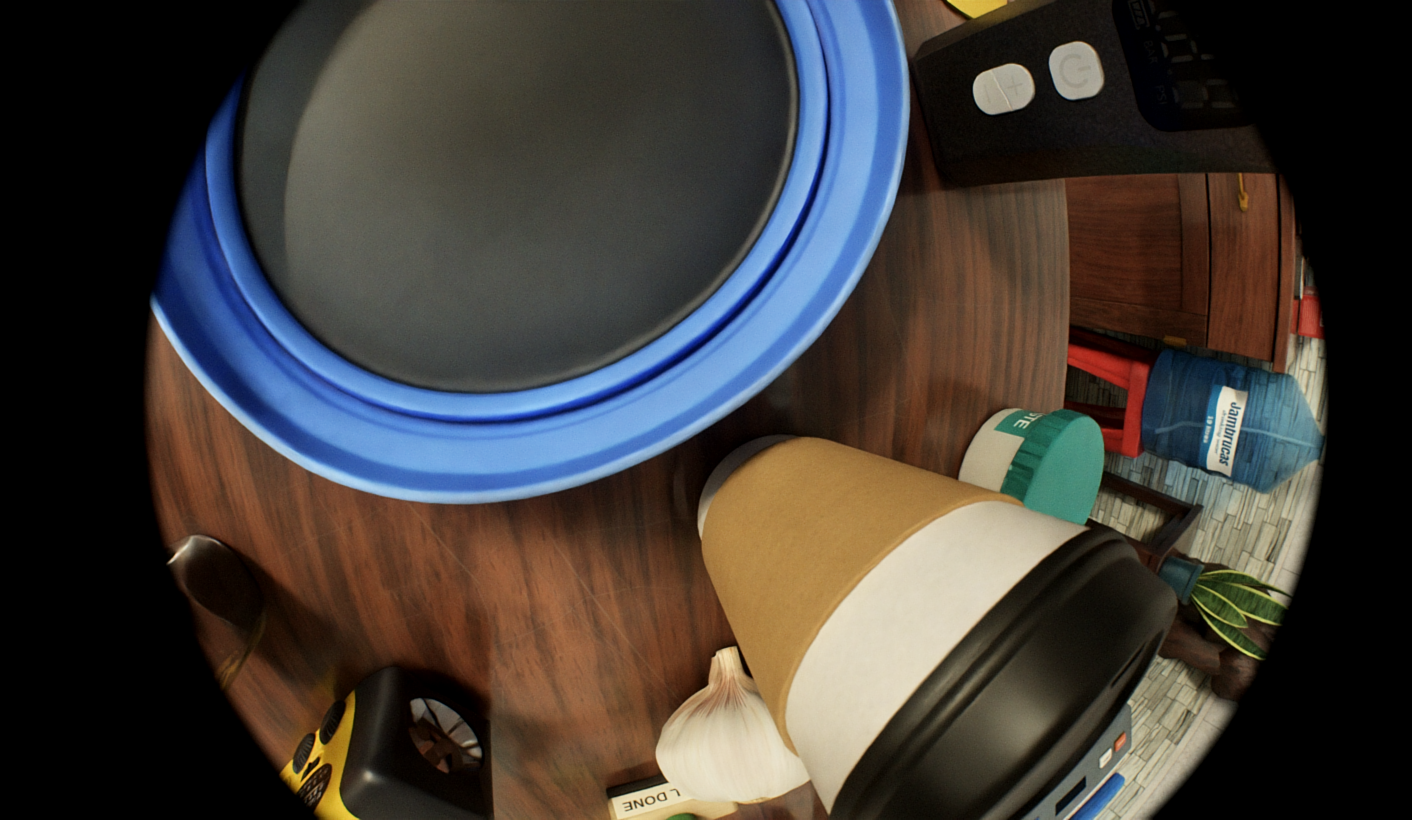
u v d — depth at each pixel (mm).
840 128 111
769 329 108
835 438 146
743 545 92
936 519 67
